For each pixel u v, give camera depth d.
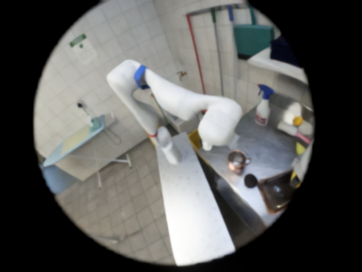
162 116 2.258
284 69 0.390
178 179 0.814
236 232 1.014
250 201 0.497
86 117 1.635
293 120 0.627
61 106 1.406
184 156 0.918
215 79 1.252
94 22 1.151
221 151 0.713
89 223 1.500
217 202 1.266
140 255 1.090
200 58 1.258
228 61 0.965
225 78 1.116
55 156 1.367
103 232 1.369
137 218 1.404
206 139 0.253
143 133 2.248
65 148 1.400
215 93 1.397
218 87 1.286
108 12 1.162
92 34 1.208
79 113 1.563
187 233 0.587
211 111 0.255
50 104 1.322
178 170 0.858
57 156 1.347
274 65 0.419
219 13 0.752
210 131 0.240
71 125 1.580
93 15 1.102
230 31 0.779
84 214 1.623
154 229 1.266
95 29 1.196
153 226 1.292
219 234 0.538
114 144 2.072
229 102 0.241
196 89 1.741
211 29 0.906
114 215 1.507
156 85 0.315
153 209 1.428
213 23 0.791
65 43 1.106
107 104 1.694
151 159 1.960
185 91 0.285
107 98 1.654
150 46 1.577
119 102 1.763
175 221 0.646
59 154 1.361
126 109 1.867
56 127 1.484
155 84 0.319
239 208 1.006
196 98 0.266
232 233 1.020
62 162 1.753
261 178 0.543
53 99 1.318
